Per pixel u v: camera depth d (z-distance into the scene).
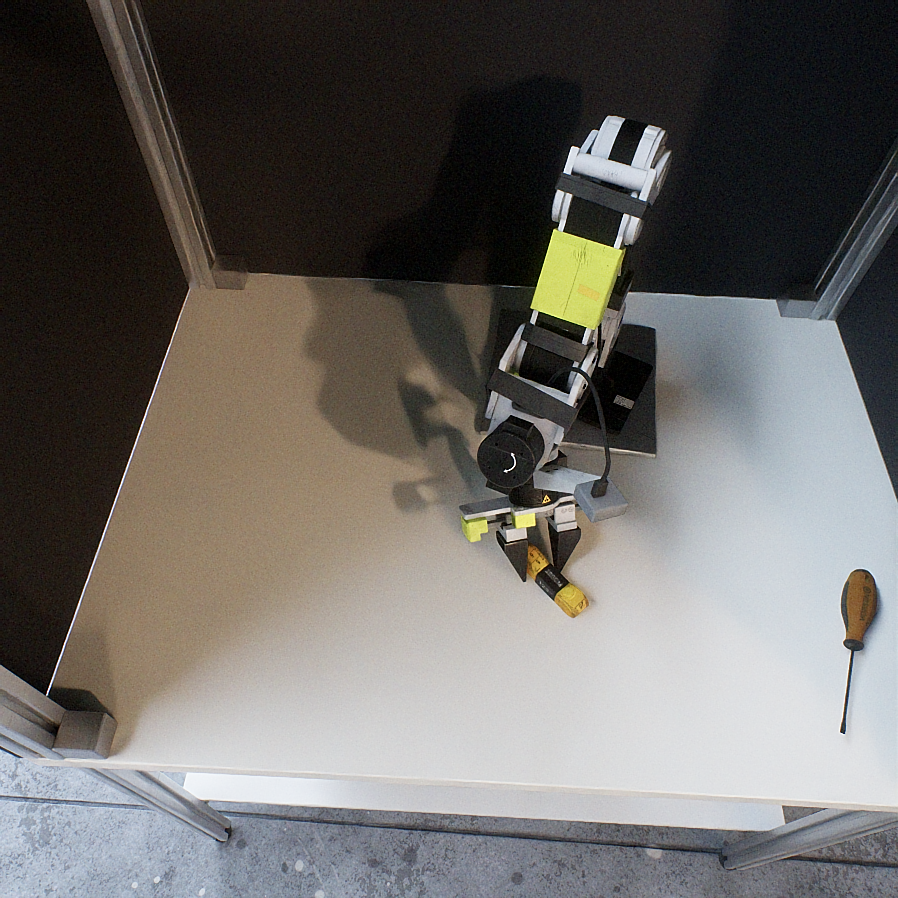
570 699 0.761
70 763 0.728
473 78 0.846
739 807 1.144
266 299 1.075
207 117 0.902
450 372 1.006
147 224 0.931
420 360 1.016
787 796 0.715
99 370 0.826
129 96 0.842
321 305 1.071
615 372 0.988
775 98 0.850
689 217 0.989
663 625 0.809
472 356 1.023
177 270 1.036
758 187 0.947
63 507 0.764
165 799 0.981
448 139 0.911
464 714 0.750
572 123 0.886
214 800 1.133
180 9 0.800
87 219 0.783
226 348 1.020
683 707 0.760
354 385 0.989
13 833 1.303
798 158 0.911
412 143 0.917
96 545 0.840
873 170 0.920
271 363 1.007
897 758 0.737
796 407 0.986
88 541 0.821
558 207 0.669
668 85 0.843
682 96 0.853
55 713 0.693
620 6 0.777
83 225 0.776
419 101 0.872
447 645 0.790
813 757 0.735
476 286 1.101
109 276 0.838
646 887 1.279
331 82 0.858
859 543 0.872
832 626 0.813
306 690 0.760
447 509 0.884
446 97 0.867
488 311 1.073
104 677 0.763
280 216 1.018
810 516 0.891
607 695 0.764
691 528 0.878
